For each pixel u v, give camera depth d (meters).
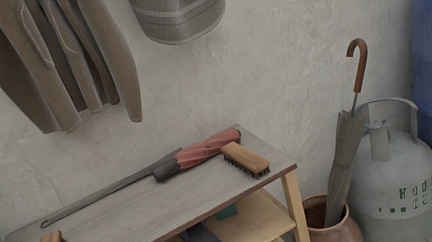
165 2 0.872
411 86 1.488
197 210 0.871
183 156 1.008
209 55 1.082
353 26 1.267
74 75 0.858
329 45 1.250
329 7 1.200
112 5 0.928
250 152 0.950
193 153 1.012
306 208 1.331
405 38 1.387
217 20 0.961
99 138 1.026
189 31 0.946
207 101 1.128
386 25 1.328
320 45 1.235
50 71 0.793
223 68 1.114
